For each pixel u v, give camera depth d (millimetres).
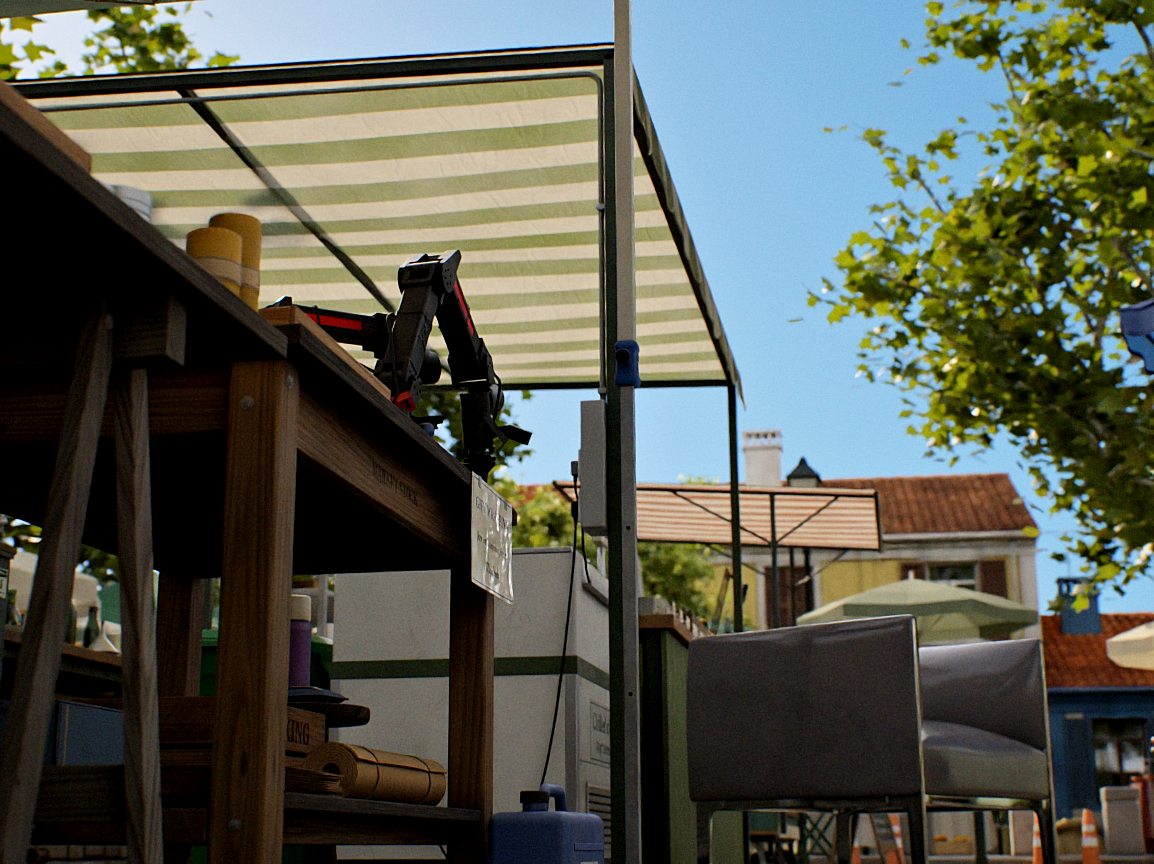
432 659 4165
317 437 2235
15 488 2574
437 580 4214
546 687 4092
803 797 4083
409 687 4162
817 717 4086
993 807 4138
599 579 4475
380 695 4172
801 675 4141
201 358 1936
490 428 3104
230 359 1940
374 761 2524
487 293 6407
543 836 2783
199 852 4215
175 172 5280
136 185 5408
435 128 4923
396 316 2829
